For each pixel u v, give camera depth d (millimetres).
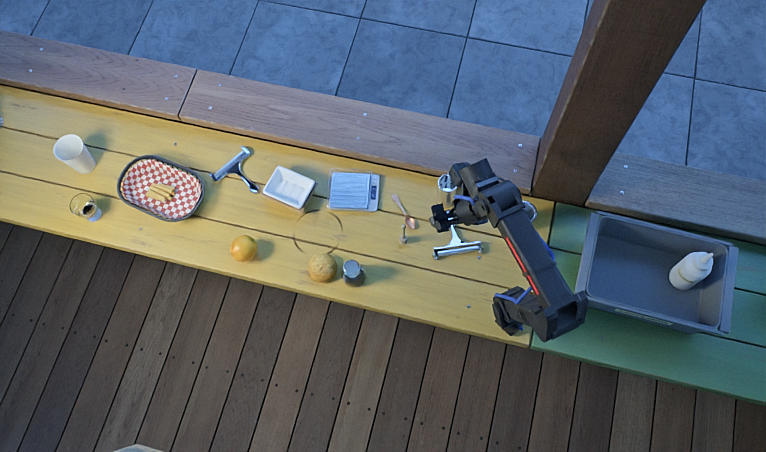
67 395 2568
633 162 1719
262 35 3150
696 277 1540
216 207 1785
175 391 2554
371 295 1674
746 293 1630
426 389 2511
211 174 1806
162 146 1862
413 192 1773
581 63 1222
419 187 1777
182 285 2710
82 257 2776
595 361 1589
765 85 2923
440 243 1716
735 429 2407
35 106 1931
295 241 1737
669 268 1657
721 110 2887
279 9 3202
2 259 2791
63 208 1806
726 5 3086
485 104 2955
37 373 2605
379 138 1781
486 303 1652
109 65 1911
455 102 2966
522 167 1729
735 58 2980
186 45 3152
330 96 1837
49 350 2637
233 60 3108
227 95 1854
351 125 1800
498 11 3135
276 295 2675
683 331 1592
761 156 2798
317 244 1738
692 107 2904
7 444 2511
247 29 3174
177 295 2696
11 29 3238
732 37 3021
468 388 2505
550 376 2506
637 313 1525
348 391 2523
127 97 1868
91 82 1892
